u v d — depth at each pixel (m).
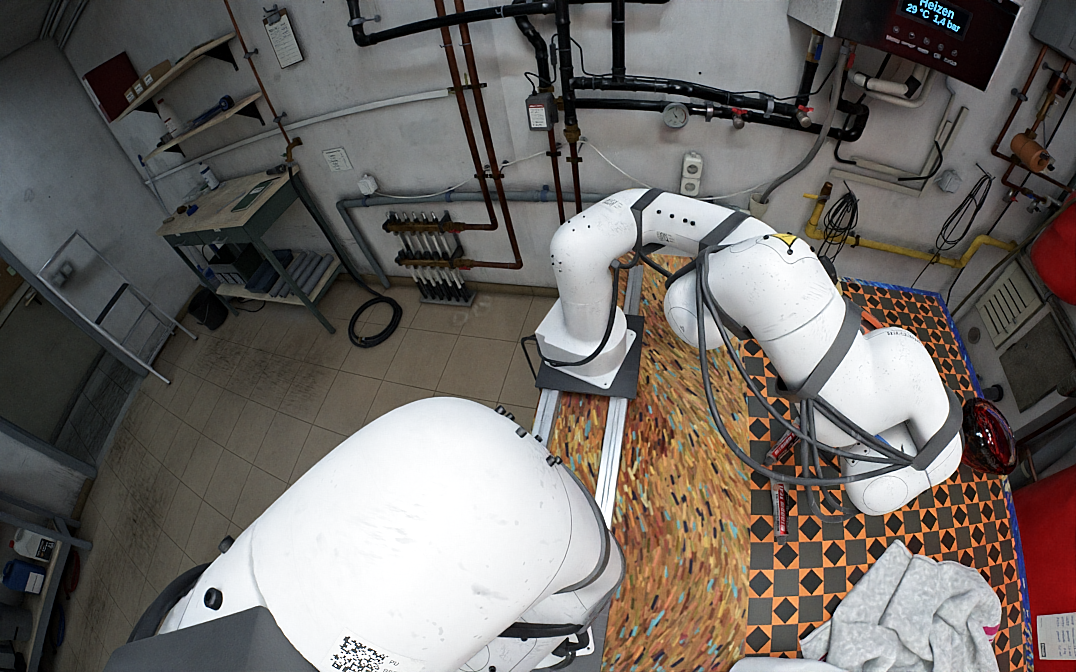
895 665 0.332
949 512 0.476
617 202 0.469
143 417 1.385
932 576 0.383
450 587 0.069
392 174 1.405
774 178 1.221
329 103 1.108
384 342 1.791
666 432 0.612
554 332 0.603
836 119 0.986
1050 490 0.501
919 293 0.801
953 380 0.641
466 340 1.794
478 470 0.085
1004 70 0.636
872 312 0.761
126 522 0.939
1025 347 1.078
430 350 1.758
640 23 0.870
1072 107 0.586
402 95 1.100
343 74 1.010
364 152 1.311
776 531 0.487
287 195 1.359
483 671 0.180
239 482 1.255
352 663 0.053
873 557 0.455
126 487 1.066
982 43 0.417
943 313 0.758
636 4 0.824
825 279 0.247
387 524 0.069
